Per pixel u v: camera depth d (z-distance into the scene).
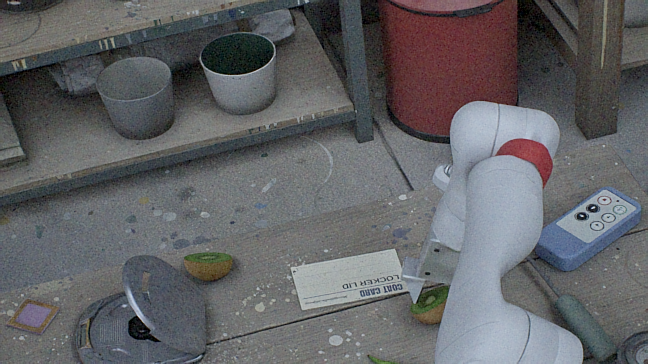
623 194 1.826
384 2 3.045
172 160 3.151
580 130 3.246
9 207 3.215
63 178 3.102
